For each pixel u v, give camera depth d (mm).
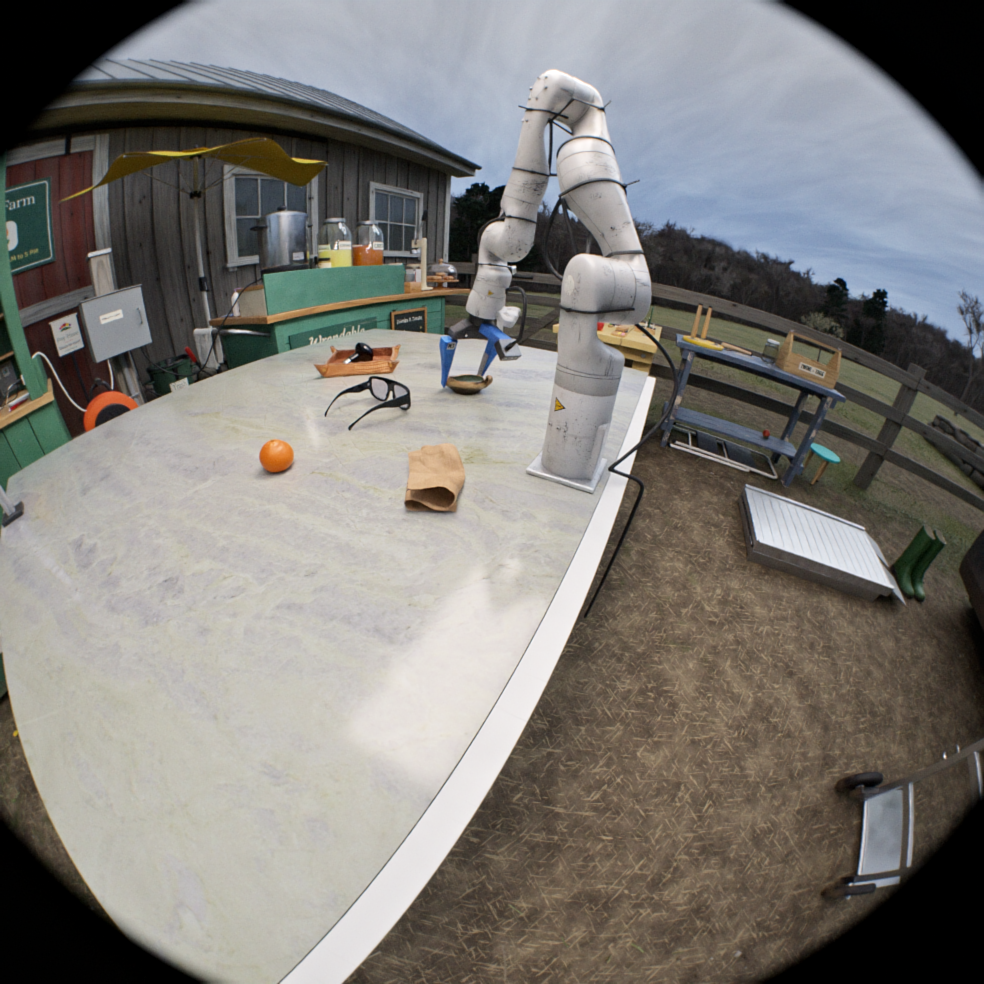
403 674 272
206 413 720
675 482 1919
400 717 238
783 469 2188
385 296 1789
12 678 136
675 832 528
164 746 168
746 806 541
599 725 823
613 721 831
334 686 254
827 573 1185
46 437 590
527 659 294
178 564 337
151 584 305
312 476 512
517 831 576
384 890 122
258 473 511
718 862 423
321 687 251
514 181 454
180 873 85
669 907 346
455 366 1037
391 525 432
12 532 302
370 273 1633
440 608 334
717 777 639
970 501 1343
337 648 285
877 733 578
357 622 312
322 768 193
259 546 381
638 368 1613
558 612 339
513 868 491
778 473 2125
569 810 619
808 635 1006
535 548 412
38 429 557
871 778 386
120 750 148
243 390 853
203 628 276
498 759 216
